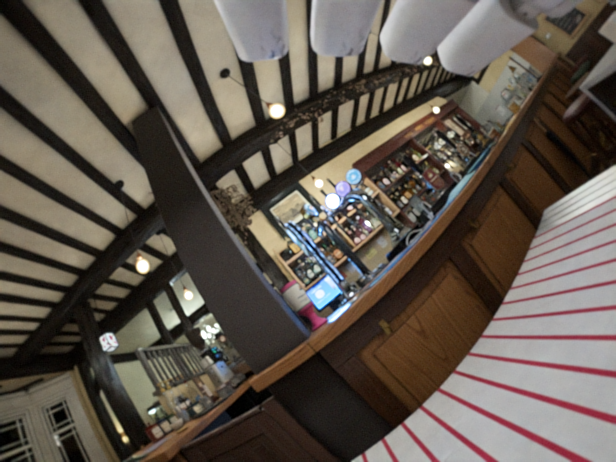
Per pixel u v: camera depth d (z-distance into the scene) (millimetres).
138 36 851
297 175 3287
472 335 689
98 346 1623
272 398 643
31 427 1131
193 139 1901
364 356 710
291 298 954
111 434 1777
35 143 759
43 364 1644
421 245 750
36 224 1025
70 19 501
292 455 548
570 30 1737
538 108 1291
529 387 202
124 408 1357
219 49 1340
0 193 692
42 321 1505
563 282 293
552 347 218
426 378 646
